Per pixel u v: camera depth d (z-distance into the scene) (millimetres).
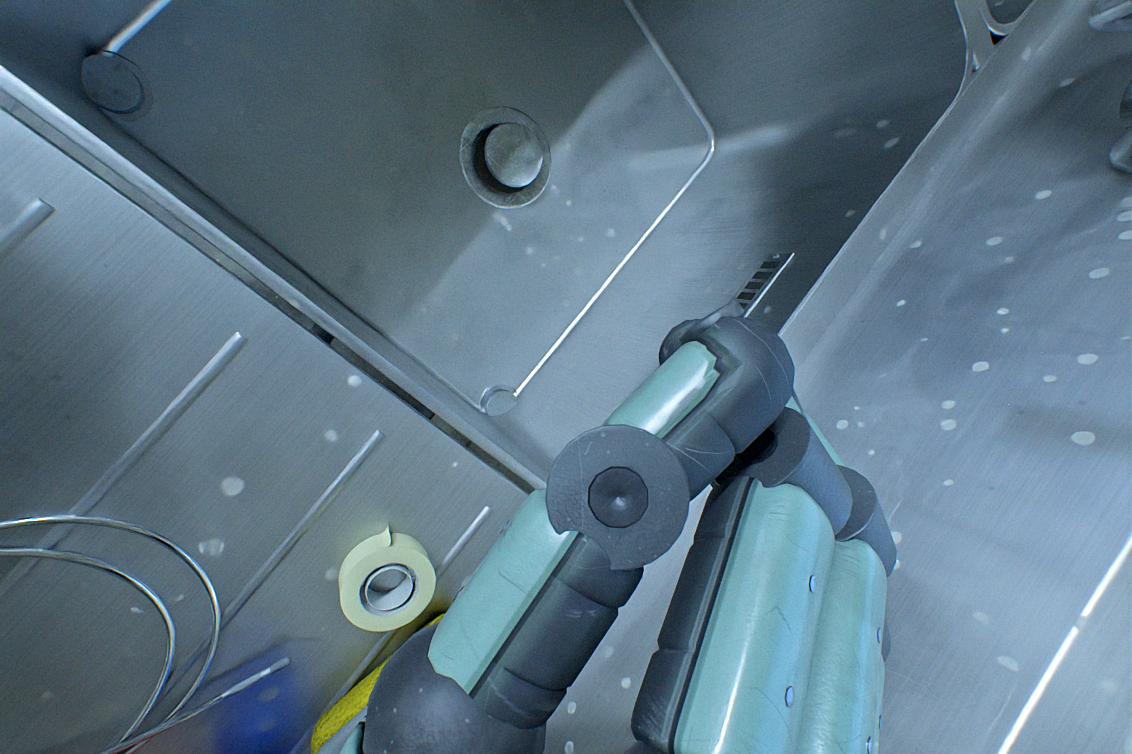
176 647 288
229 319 268
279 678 315
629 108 678
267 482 291
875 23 491
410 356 620
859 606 76
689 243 632
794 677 60
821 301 444
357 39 536
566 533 60
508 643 59
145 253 249
